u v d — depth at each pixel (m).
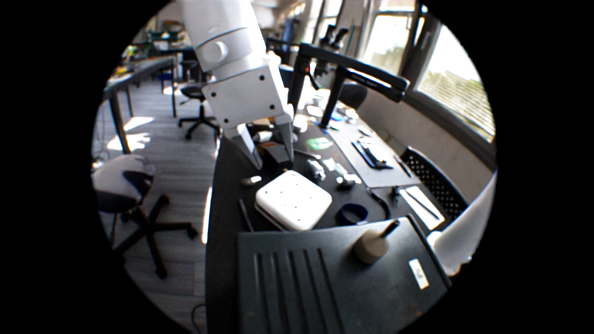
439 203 0.475
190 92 1.411
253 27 0.149
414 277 0.121
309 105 0.885
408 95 1.138
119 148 1.234
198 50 0.145
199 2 0.109
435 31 0.803
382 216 0.382
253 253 0.119
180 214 0.987
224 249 0.248
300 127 0.607
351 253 0.136
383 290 0.110
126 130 1.457
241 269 0.107
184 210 1.019
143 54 1.245
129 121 1.593
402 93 0.372
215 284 0.201
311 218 0.294
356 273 0.121
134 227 0.795
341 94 1.314
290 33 3.524
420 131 1.072
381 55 1.355
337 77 0.475
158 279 0.637
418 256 0.141
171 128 1.684
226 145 0.461
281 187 0.337
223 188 0.346
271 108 0.194
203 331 0.520
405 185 0.510
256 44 0.157
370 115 1.591
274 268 0.116
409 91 1.124
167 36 5.012
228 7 0.121
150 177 0.582
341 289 0.109
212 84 0.175
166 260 0.735
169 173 1.216
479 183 0.653
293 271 0.117
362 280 0.116
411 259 0.137
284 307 0.094
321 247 0.136
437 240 0.313
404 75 1.172
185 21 0.125
